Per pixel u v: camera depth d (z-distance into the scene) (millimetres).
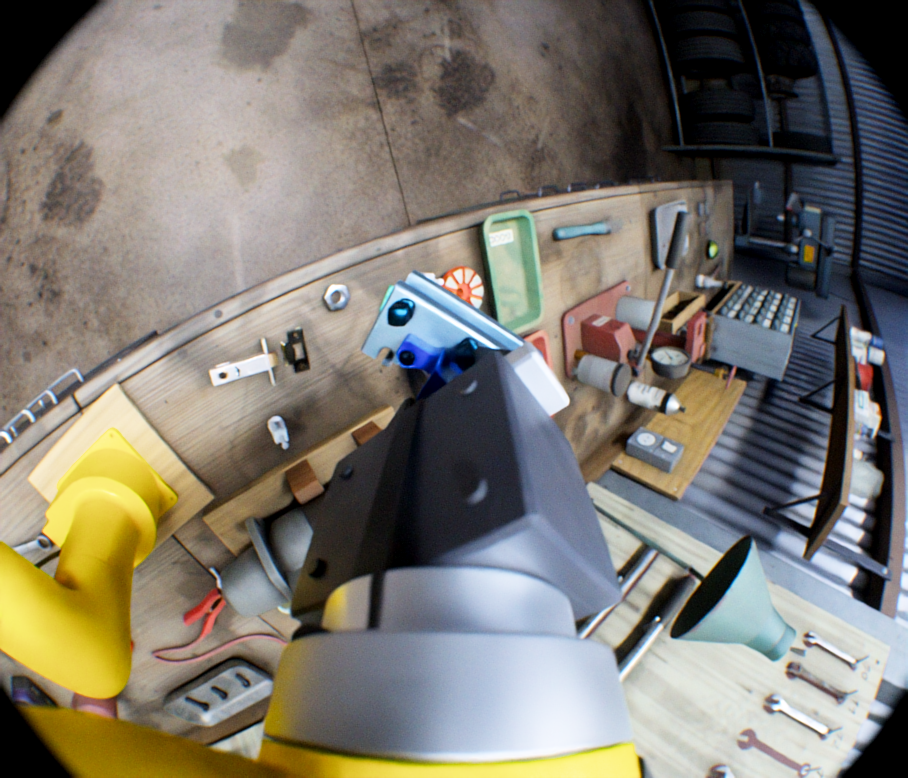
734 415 1099
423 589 60
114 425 296
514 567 65
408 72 1102
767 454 901
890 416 659
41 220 528
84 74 385
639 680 455
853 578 466
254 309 380
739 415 1086
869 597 383
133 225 770
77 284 701
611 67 1716
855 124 1086
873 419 565
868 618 314
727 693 367
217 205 928
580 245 685
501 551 62
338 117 1042
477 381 106
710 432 916
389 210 1310
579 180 1875
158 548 370
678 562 551
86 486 235
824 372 1121
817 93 1265
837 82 989
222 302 361
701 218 1072
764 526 716
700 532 688
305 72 892
